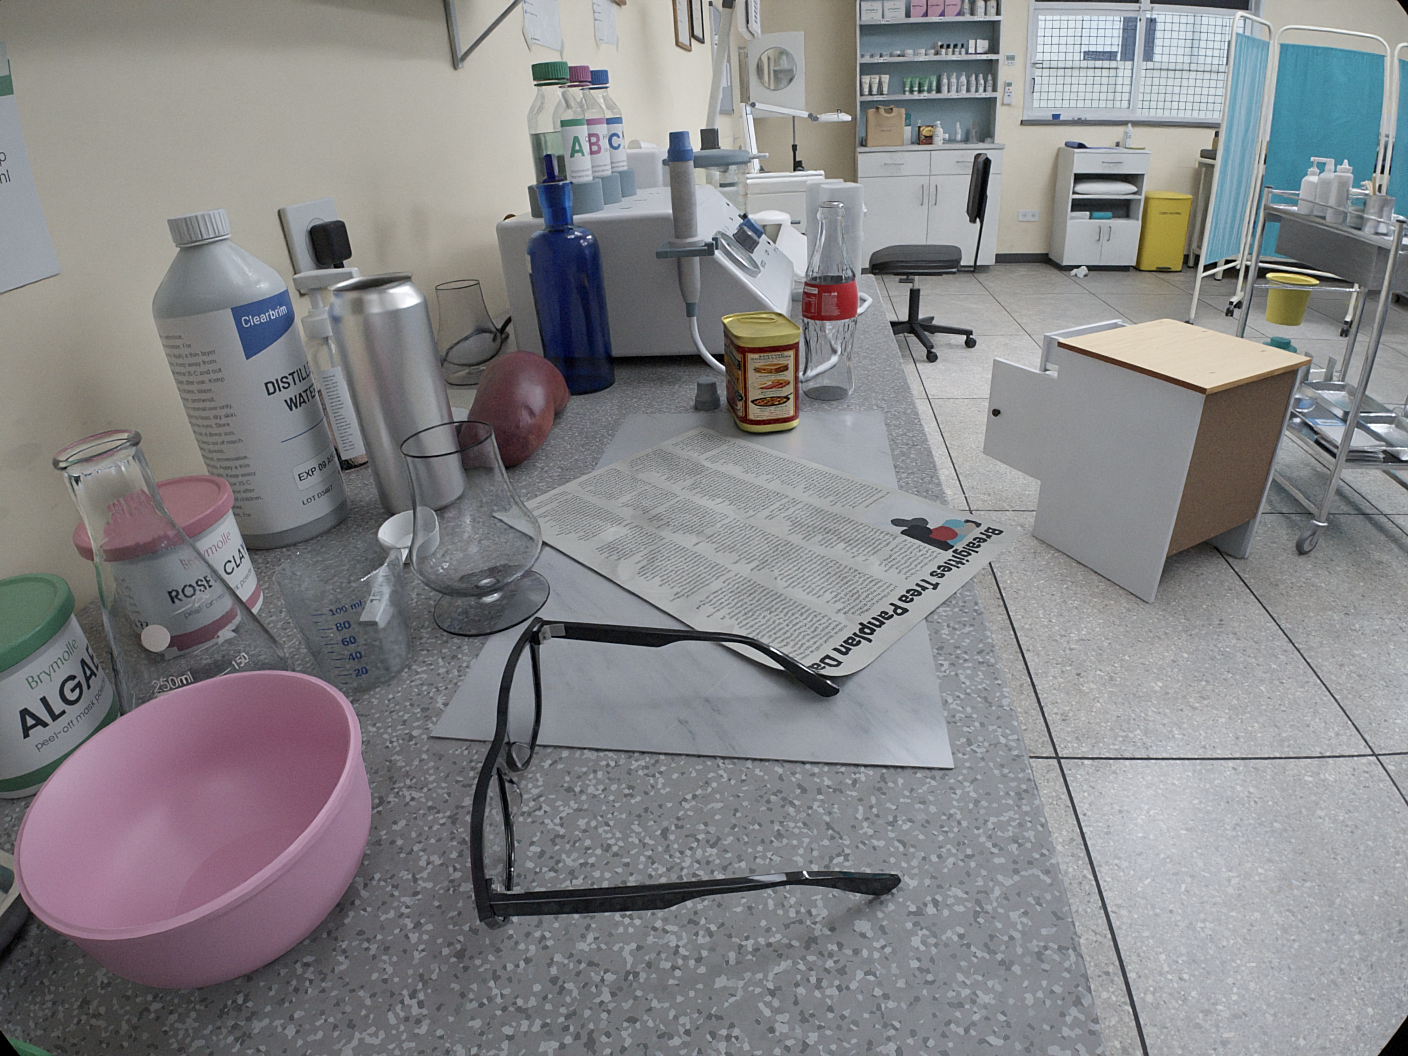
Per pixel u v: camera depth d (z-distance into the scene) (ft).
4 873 0.828
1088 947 3.473
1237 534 6.290
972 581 1.392
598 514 1.719
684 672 1.212
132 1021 0.721
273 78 2.119
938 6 15.572
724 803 0.980
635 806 0.986
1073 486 6.349
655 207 2.586
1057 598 6.063
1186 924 3.498
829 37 16.760
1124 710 4.886
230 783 0.975
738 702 1.142
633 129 6.594
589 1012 0.744
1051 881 0.836
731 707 1.133
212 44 1.858
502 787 0.912
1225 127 11.042
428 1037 0.723
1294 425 6.699
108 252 1.604
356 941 0.824
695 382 2.547
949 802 0.953
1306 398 6.761
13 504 1.394
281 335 1.555
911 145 16.568
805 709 1.119
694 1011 0.740
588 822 0.967
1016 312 14.199
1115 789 4.318
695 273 2.410
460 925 0.841
